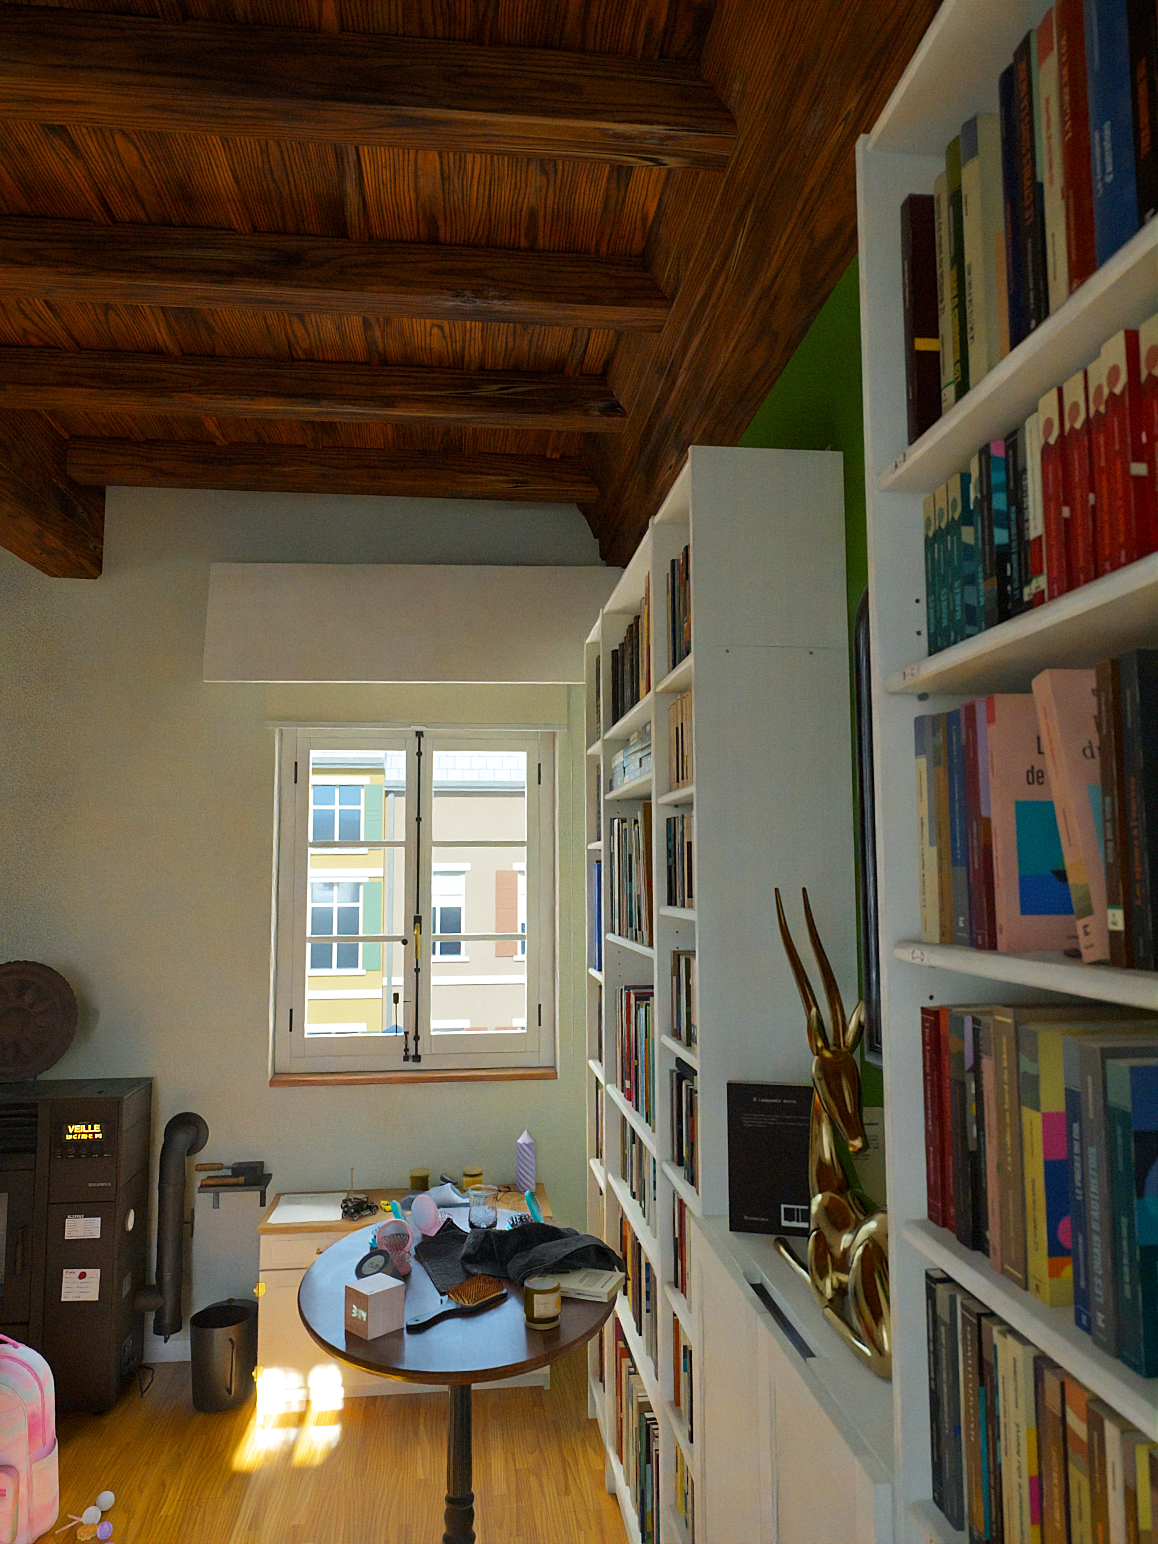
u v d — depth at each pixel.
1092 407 0.765
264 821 3.871
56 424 3.473
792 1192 1.696
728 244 2.165
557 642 3.707
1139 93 0.714
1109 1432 0.732
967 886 0.946
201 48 1.838
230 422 3.493
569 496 3.817
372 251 2.474
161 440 3.619
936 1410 0.985
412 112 1.894
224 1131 3.757
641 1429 2.479
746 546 1.919
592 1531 2.705
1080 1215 0.770
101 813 3.808
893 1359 1.015
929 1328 1.000
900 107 1.050
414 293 2.484
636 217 2.411
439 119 1.912
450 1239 2.505
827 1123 1.533
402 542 4.023
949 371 0.995
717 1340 1.635
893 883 1.045
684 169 2.049
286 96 1.856
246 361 3.041
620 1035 2.870
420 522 4.038
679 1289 2.103
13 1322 3.250
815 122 1.721
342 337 2.943
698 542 1.910
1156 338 0.697
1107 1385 0.696
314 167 2.234
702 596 1.901
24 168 2.236
